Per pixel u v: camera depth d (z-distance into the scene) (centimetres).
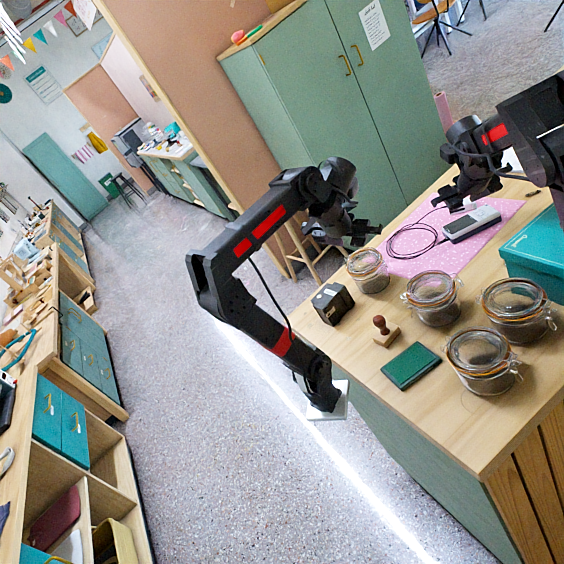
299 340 71.6
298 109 200.0
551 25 340.7
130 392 296.0
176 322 333.6
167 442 235.1
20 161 777.7
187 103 219.5
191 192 502.0
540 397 62.0
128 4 193.6
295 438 188.2
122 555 169.9
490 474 61.0
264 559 156.5
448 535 129.7
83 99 643.8
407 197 249.0
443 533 130.8
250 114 234.3
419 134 236.8
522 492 72.3
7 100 802.3
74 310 341.1
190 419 238.3
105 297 474.6
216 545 171.8
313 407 82.8
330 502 158.1
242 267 338.3
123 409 275.7
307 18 187.2
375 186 235.8
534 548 84.7
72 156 875.7
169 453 227.7
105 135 673.8
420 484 135.5
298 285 274.8
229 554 165.8
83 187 868.7
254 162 246.8
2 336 280.5
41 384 204.9
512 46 353.1
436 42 469.2
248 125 237.7
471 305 80.7
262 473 184.6
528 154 46.1
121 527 186.1
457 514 115.2
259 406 215.2
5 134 821.0
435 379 73.7
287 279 287.5
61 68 824.1
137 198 779.3
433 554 128.3
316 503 160.9
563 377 62.2
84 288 539.6
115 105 665.5
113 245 625.7
